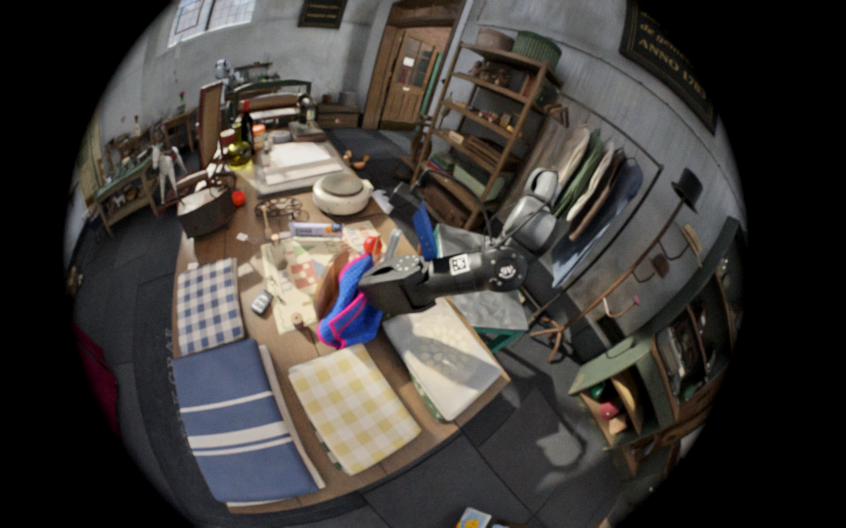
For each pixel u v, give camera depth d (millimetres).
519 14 872
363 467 237
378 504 545
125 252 756
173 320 297
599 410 945
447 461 782
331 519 412
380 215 757
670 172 522
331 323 352
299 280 503
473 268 296
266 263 504
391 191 2337
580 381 1144
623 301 1040
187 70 1165
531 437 904
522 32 767
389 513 510
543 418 1005
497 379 449
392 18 2127
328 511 448
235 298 394
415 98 3716
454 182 1890
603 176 888
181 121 1547
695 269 426
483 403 401
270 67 2258
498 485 665
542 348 1419
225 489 96
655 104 412
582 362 1391
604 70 639
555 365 1325
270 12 1348
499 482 681
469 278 298
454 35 1522
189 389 198
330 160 899
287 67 2445
